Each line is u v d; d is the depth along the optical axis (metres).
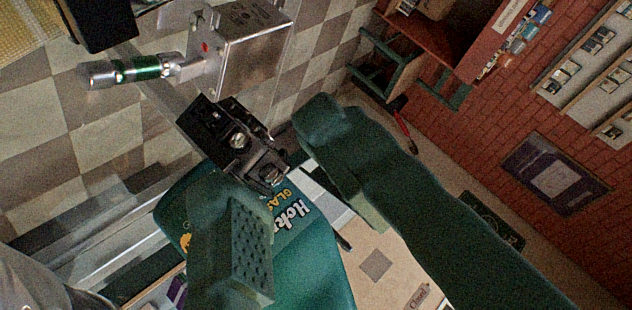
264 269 0.131
